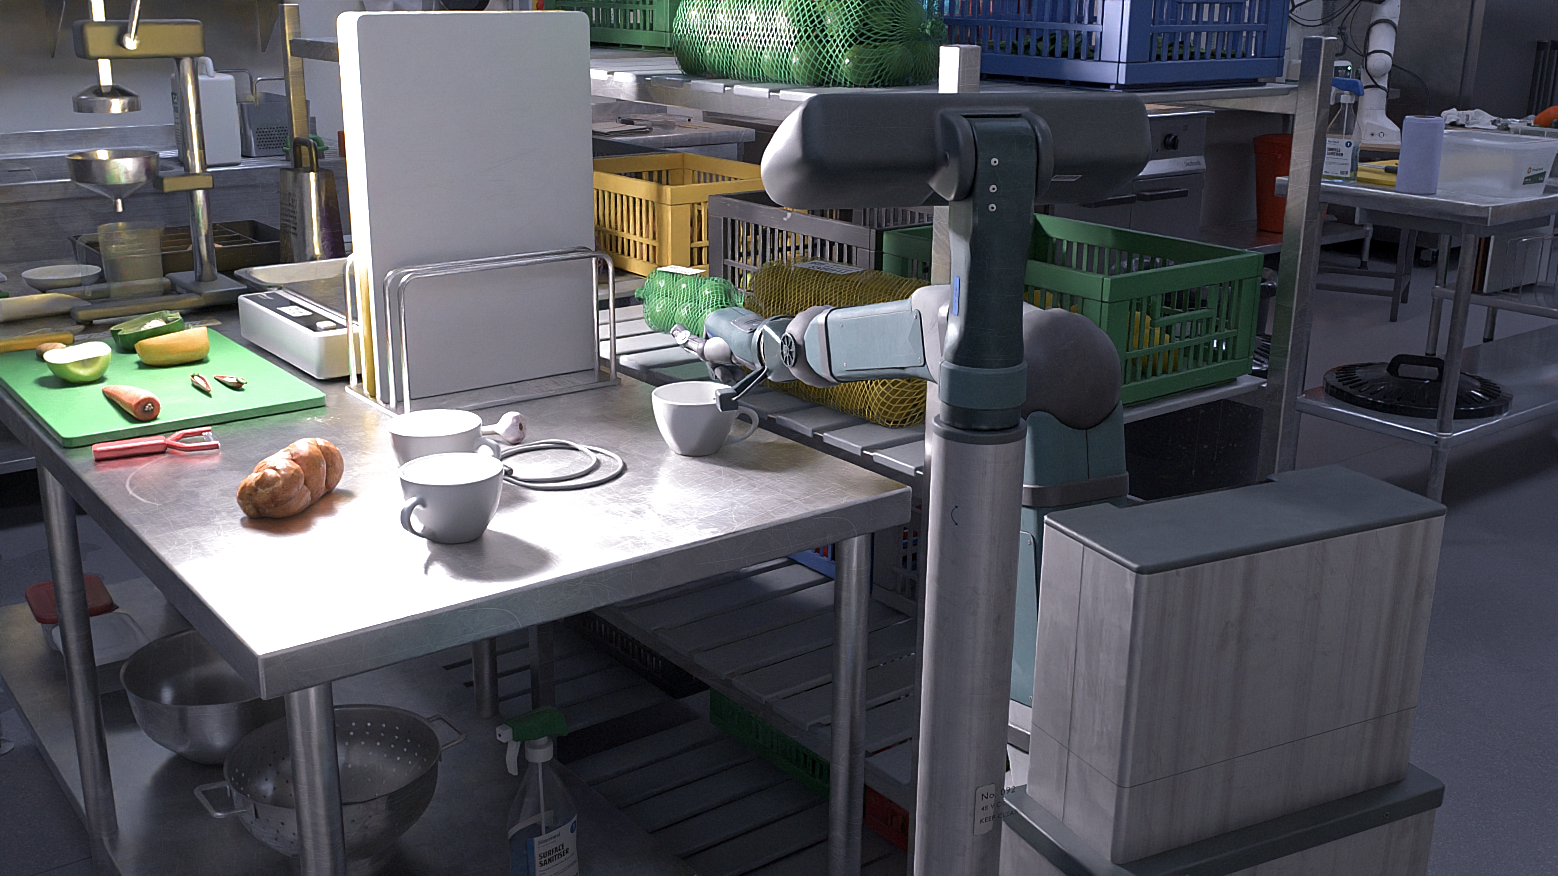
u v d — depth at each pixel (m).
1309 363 5.750
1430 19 7.382
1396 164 4.219
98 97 2.187
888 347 1.213
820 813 2.369
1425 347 6.024
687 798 2.408
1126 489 1.057
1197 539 0.854
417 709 2.410
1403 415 3.991
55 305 2.237
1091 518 0.885
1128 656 0.834
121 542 1.455
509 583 1.296
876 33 1.757
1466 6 7.229
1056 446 1.030
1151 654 0.834
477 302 1.836
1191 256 2.004
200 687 2.372
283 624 1.209
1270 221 7.396
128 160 2.210
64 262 2.671
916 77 1.793
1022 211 0.789
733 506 1.489
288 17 2.826
